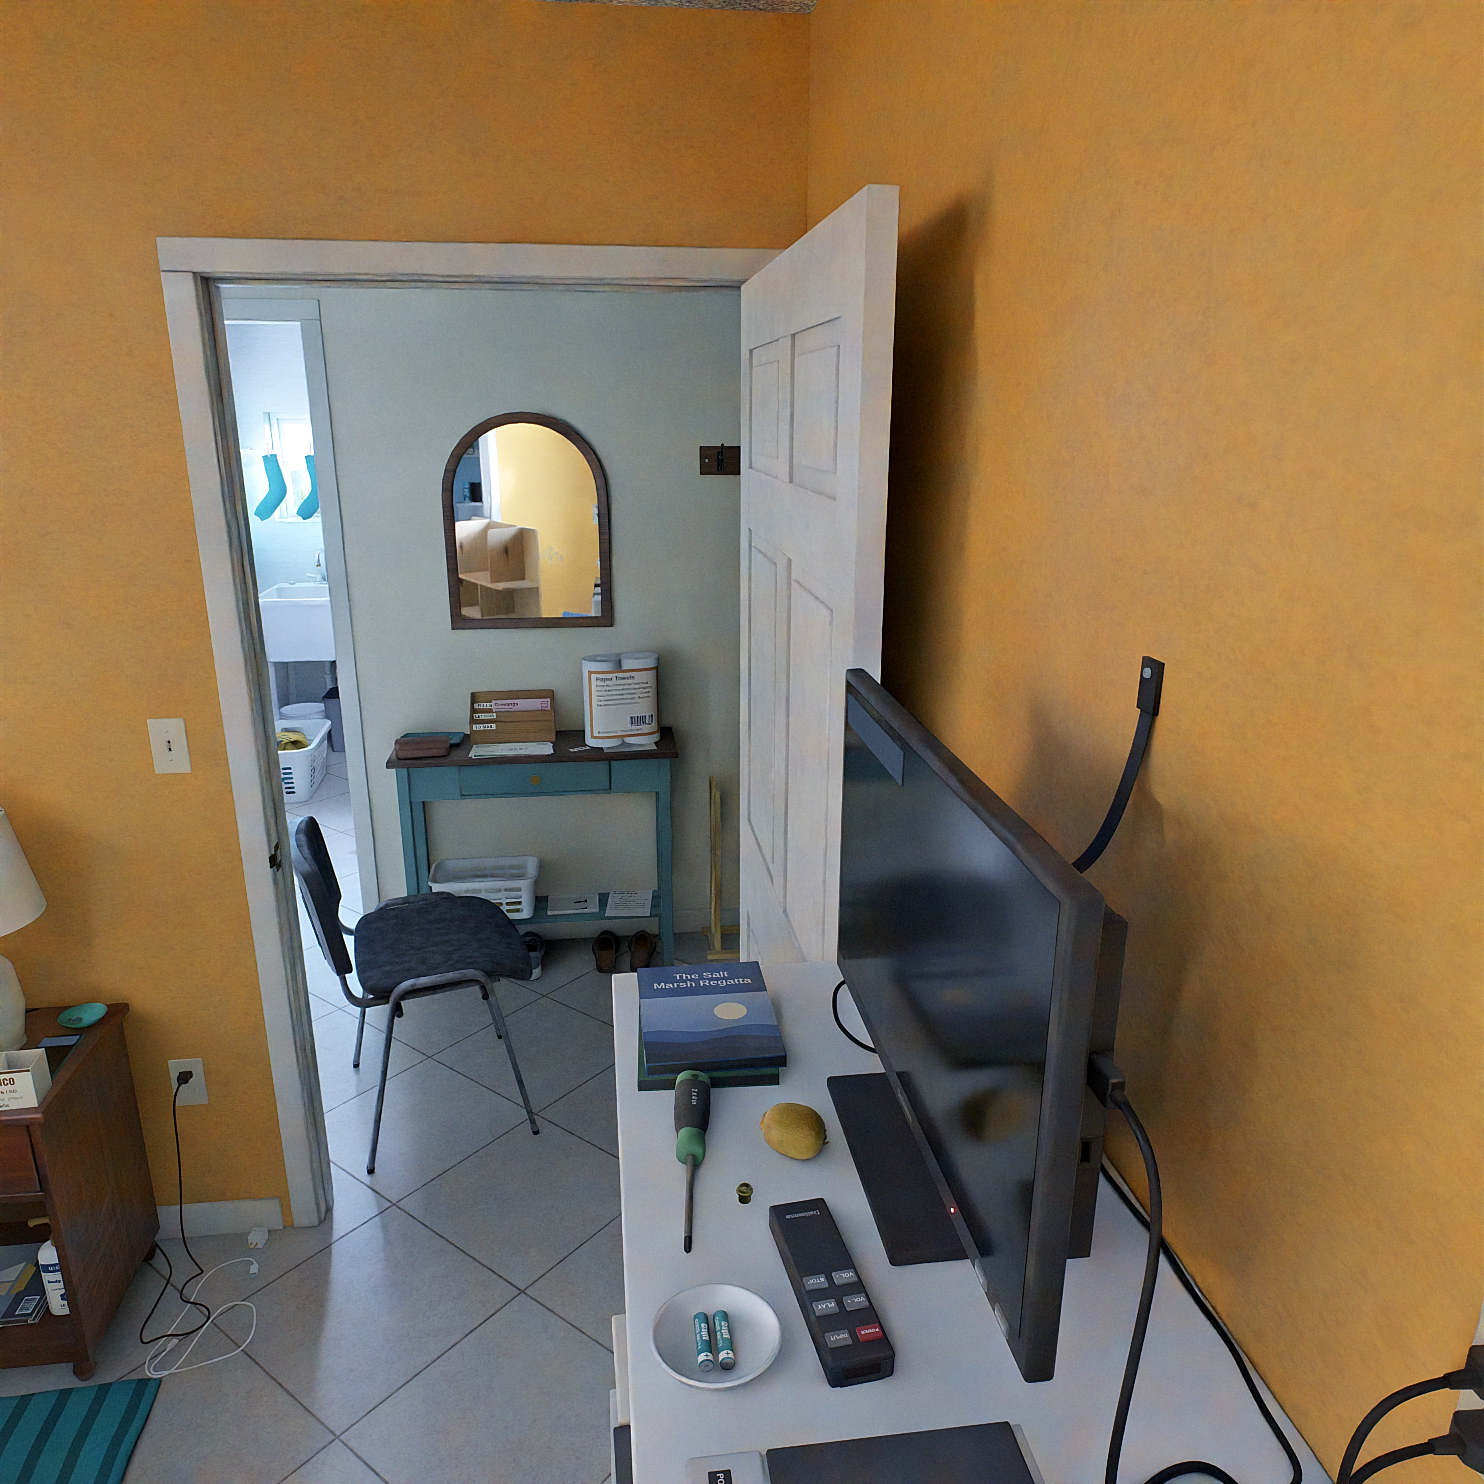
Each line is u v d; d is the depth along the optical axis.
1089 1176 0.693
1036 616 1.081
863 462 1.243
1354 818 0.633
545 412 3.483
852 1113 1.003
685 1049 1.074
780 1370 0.749
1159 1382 0.740
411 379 3.405
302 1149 2.526
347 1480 1.976
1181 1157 0.841
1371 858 0.621
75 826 2.260
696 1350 0.759
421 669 3.665
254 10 1.897
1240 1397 0.729
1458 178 0.541
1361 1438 0.507
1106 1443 0.696
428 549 3.557
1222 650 0.761
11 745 2.197
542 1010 3.526
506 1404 2.129
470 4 1.936
